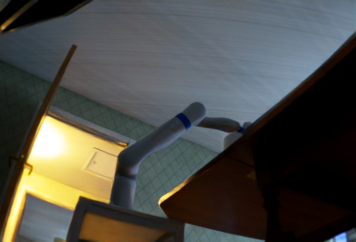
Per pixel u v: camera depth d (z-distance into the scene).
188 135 3.454
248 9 2.196
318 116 0.619
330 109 0.591
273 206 0.643
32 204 5.725
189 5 2.222
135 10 2.286
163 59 2.655
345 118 0.541
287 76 2.673
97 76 2.860
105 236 1.008
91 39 2.525
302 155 0.623
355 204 0.875
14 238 3.873
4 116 2.446
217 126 1.442
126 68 2.763
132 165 1.113
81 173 4.364
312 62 2.511
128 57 2.662
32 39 2.532
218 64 2.650
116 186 1.054
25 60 2.734
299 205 1.041
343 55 0.527
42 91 2.833
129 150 1.143
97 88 2.985
